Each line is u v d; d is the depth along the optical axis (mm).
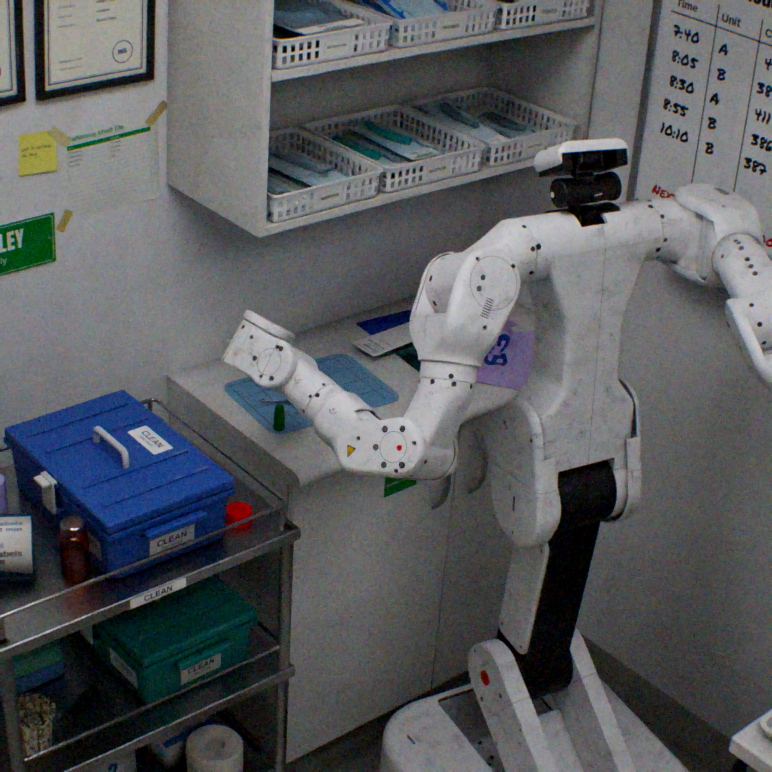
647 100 2844
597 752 2683
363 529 2869
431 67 3037
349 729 3140
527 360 3062
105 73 2529
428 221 3252
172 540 2432
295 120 2859
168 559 2452
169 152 2693
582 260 2269
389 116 3020
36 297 2651
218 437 2850
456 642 3264
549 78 3015
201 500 2434
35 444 2507
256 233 2540
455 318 2142
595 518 2484
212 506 2458
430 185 2764
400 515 2927
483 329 2164
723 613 3095
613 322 2347
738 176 2725
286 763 3044
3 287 2593
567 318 2300
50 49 2433
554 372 2367
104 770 2786
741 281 2187
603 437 2430
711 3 2650
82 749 2485
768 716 2118
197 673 2637
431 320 2187
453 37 2637
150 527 2383
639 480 2476
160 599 2669
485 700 2713
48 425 2564
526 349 3099
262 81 2397
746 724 3129
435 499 2980
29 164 2515
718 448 2977
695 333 2939
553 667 2684
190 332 2936
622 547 3290
